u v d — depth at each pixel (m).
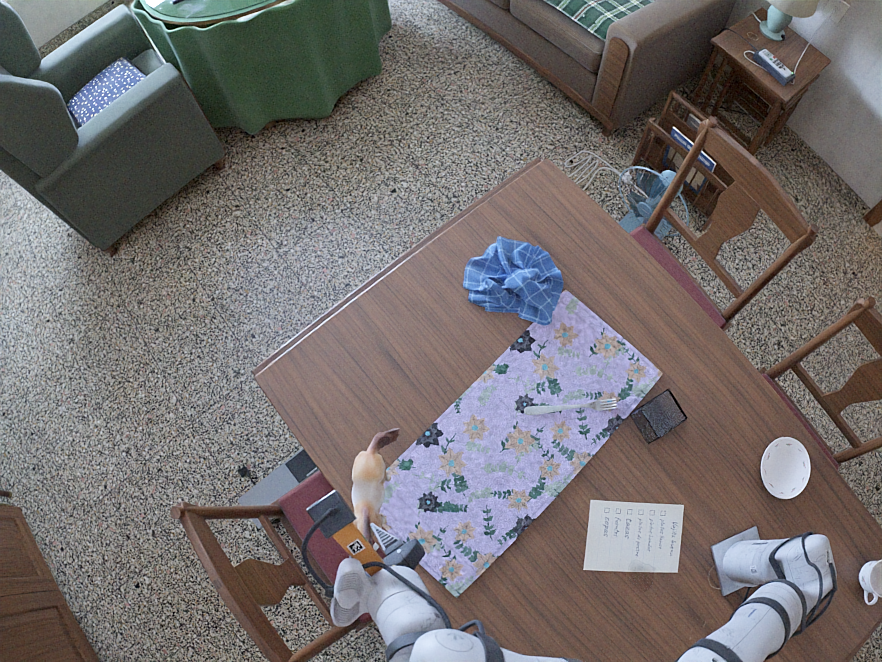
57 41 2.789
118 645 1.729
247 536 1.866
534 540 1.113
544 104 2.395
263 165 2.362
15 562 1.608
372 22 2.079
